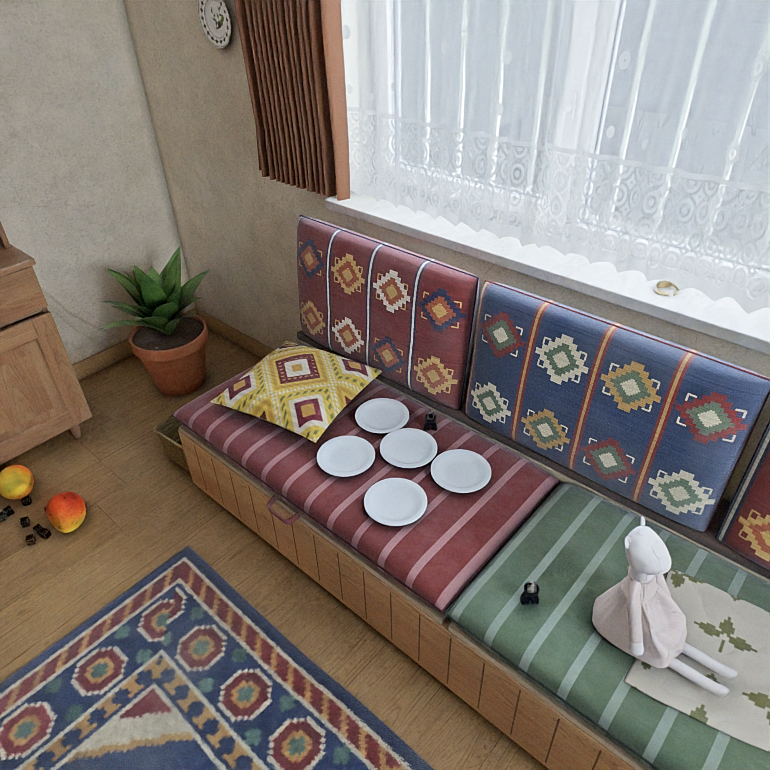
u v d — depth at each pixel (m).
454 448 1.802
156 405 2.676
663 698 1.216
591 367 1.513
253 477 1.824
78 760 1.542
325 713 1.617
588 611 1.374
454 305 1.741
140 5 2.309
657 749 1.161
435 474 1.694
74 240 2.582
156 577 1.966
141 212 2.756
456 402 1.913
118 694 1.671
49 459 2.423
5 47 2.147
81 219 2.570
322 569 1.806
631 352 1.440
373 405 1.951
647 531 1.176
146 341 2.610
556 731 1.353
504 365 1.688
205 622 1.836
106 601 1.908
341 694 1.655
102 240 2.672
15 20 2.138
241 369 2.875
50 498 2.257
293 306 2.567
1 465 2.403
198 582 1.948
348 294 1.999
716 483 1.435
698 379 1.354
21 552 2.066
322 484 1.704
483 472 1.702
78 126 2.422
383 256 1.858
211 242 2.767
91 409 2.666
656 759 1.159
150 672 1.718
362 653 1.752
